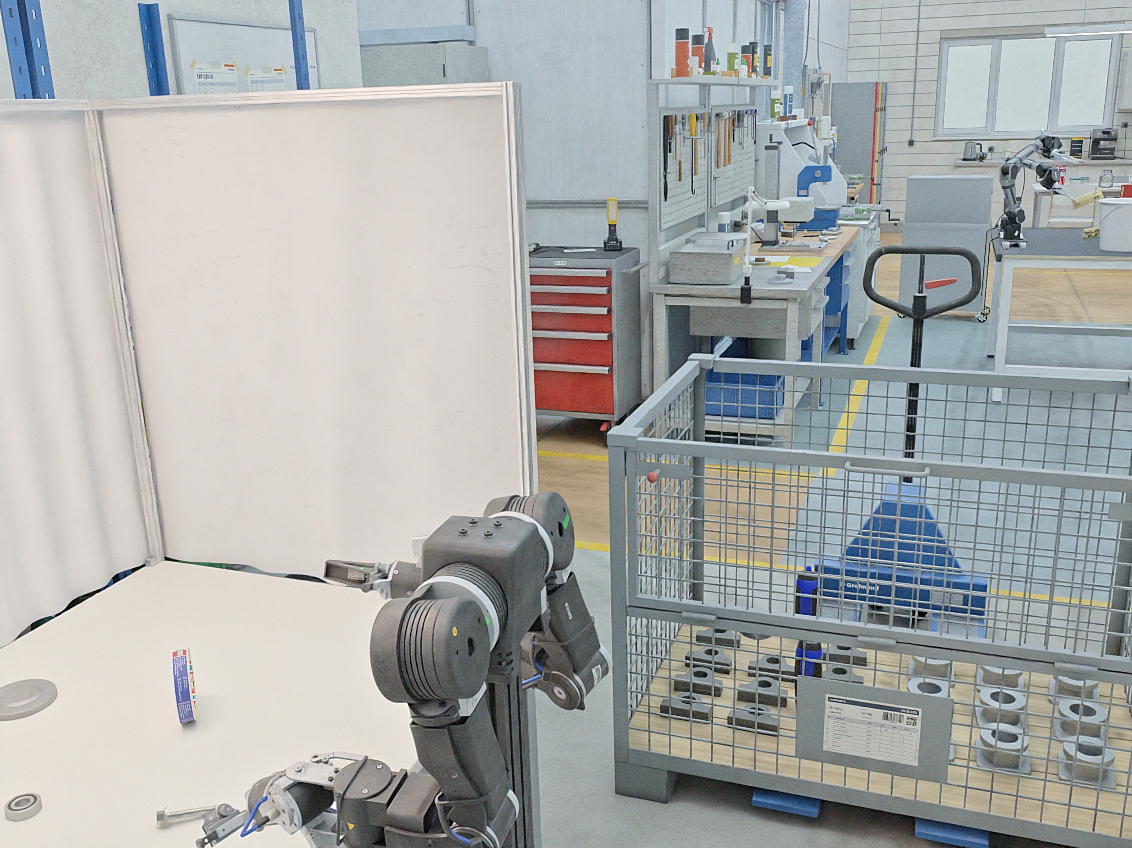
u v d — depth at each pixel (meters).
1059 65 12.583
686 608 2.500
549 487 4.928
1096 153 12.322
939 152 13.242
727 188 6.414
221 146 1.997
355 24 3.933
